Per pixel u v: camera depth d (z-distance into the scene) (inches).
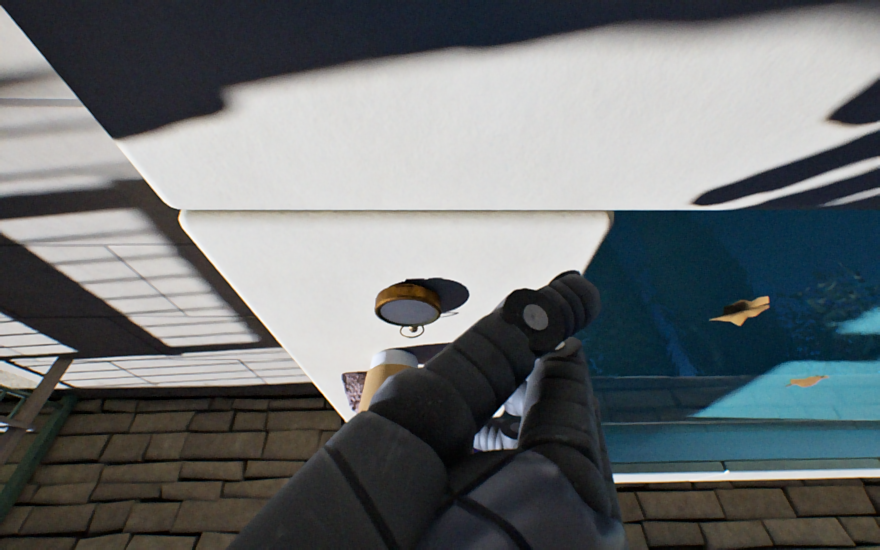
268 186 6.54
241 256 8.20
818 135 5.90
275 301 9.83
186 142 5.77
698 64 4.94
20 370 65.73
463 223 7.52
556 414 2.82
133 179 31.02
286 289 9.35
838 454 49.52
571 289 3.65
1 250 38.33
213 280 43.59
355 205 6.99
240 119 5.47
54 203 33.03
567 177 6.51
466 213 7.51
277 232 7.56
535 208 7.20
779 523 67.61
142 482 70.21
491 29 4.55
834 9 4.44
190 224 7.38
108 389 75.55
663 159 6.23
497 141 5.87
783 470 48.18
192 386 74.80
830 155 6.23
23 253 38.81
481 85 5.12
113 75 4.91
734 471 48.00
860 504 69.98
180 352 60.67
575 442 2.54
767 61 4.93
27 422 55.23
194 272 42.18
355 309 10.28
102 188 31.74
